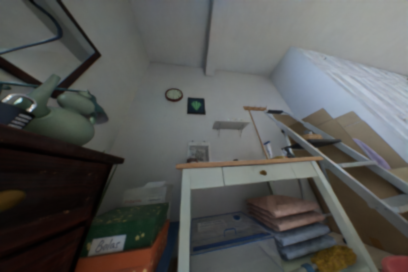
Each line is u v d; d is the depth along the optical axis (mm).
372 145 875
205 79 1735
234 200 869
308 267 361
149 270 288
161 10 1206
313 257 399
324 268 359
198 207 803
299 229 501
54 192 191
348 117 1026
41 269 171
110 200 734
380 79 1604
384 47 1725
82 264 264
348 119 1025
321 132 872
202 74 1801
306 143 695
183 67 1819
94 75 751
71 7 587
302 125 1103
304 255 434
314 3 1219
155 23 1308
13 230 142
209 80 1739
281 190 978
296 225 489
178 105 1324
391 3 1220
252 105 1581
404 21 1389
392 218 376
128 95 1160
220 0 1016
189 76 1703
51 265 184
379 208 406
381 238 613
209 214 791
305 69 1446
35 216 169
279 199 663
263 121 1436
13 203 129
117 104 990
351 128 1002
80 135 245
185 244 324
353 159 741
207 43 1490
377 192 634
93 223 320
